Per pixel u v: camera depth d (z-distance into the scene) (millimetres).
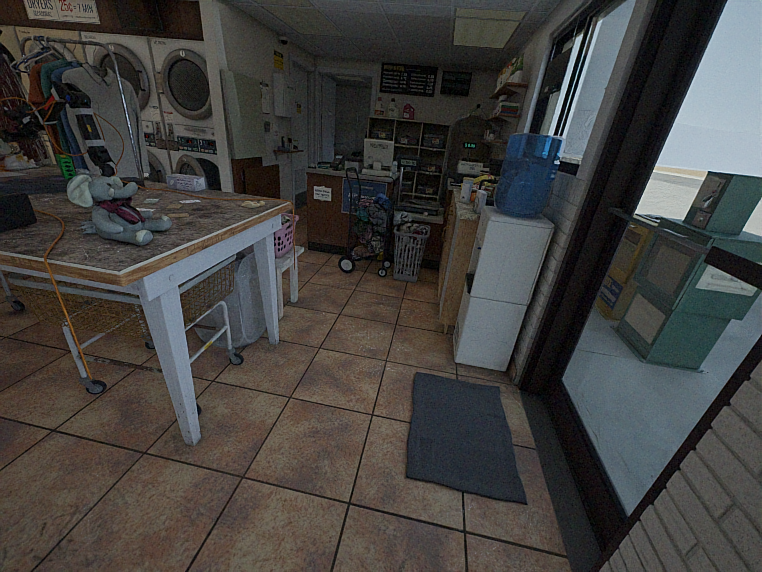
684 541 701
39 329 1997
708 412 716
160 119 3619
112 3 3218
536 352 1792
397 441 1520
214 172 4522
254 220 1499
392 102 4777
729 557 604
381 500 1271
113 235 1040
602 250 1498
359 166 3273
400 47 3973
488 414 1716
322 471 1354
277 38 3904
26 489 1184
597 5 1724
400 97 4998
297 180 5303
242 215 1484
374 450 1466
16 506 1133
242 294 1873
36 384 1617
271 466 1352
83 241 1037
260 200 1788
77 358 1484
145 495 1205
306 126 5300
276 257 2189
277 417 1580
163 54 3332
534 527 1235
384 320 2481
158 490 1225
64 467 1268
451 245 2416
